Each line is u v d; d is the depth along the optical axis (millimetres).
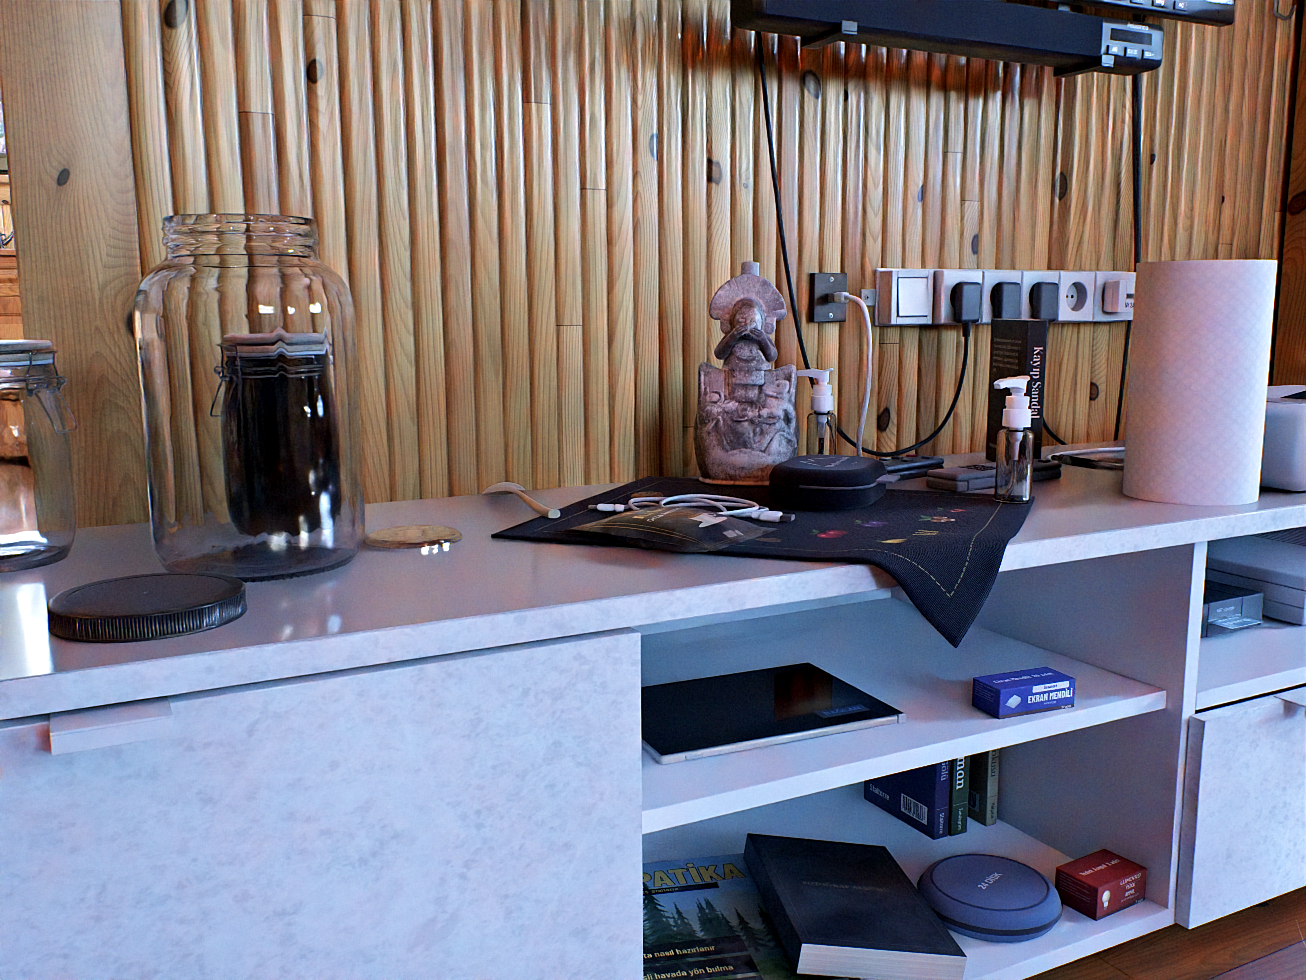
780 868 1112
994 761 1301
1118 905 1124
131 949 658
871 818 1334
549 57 1220
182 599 708
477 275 1216
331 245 1142
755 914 1092
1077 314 1563
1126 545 997
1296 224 1770
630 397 1320
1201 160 1698
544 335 1260
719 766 933
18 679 612
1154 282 1105
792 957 993
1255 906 1222
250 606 754
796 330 1358
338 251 1146
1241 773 1123
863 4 1209
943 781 1272
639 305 1309
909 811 1312
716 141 1323
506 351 1244
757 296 1198
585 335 1285
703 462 1222
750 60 1329
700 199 1324
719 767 931
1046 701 1050
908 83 1440
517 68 1204
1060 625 1222
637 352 1317
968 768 1284
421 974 745
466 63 1182
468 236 1208
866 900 1074
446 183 1187
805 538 951
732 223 1352
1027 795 1286
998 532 952
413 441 1210
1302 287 1770
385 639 702
